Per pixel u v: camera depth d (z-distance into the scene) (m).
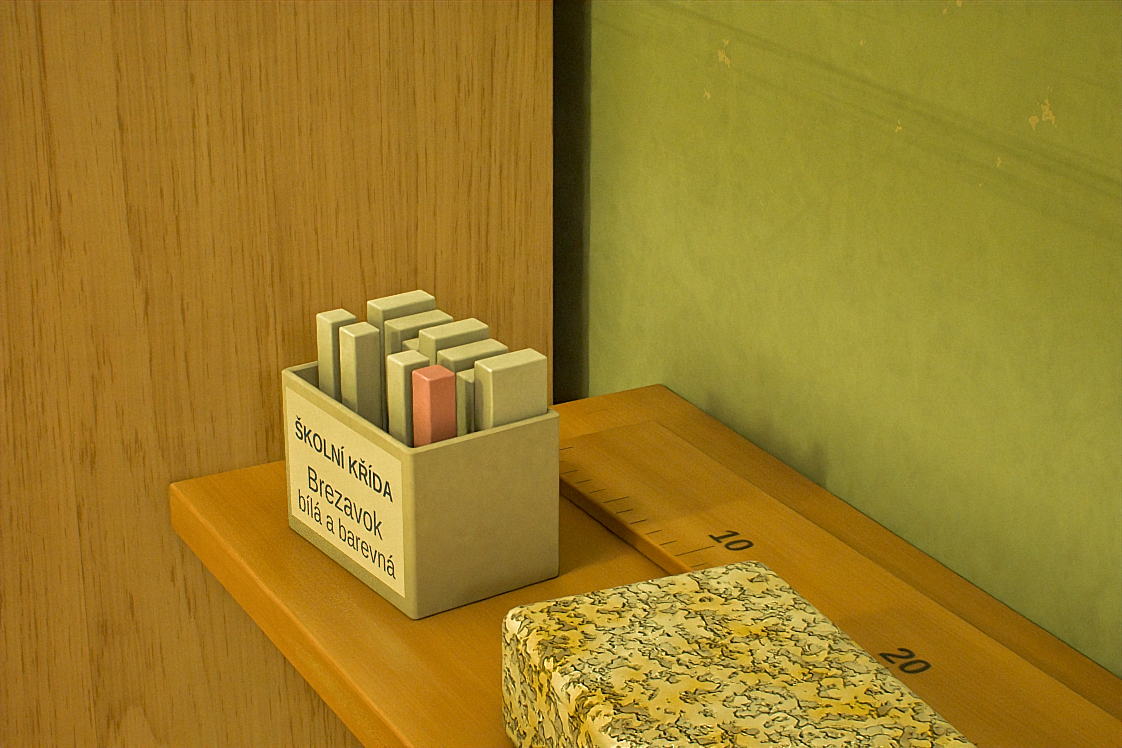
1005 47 0.720
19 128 0.850
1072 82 0.694
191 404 0.923
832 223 0.824
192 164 0.888
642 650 0.644
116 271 0.888
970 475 0.776
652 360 0.963
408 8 0.911
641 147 0.939
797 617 0.663
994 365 0.754
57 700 0.938
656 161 0.930
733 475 0.848
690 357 0.933
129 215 0.883
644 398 0.940
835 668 0.634
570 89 0.986
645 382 0.972
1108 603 0.723
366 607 0.765
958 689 0.698
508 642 0.665
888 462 0.819
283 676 0.987
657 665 0.636
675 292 0.935
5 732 0.931
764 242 0.867
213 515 0.833
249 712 0.985
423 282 0.956
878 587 0.762
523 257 0.976
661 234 0.937
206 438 0.931
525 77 0.947
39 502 0.904
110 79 0.861
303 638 0.751
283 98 0.898
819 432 0.856
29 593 0.915
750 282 0.881
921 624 0.737
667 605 0.670
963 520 0.784
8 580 0.909
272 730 0.994
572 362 1.030
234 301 0.917
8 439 0.889
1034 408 0.739
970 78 0.738
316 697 0.999
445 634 0.747
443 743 0.683
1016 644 0.741
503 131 0.951
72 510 0.912
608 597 0.674
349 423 0.764
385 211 0.936
